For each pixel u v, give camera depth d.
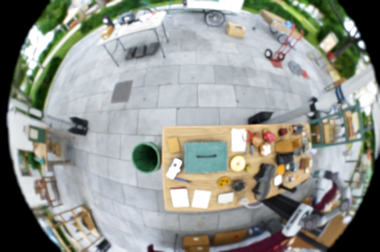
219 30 2.017
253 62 1.779
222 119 1.497
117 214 1.076
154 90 1.591
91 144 1.359
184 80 1.634
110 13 2.138
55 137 1.308
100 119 1.471
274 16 1.634
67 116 1.470
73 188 1.059
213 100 1.561
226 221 1.127
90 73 1.739
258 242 0.573
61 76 1.867
